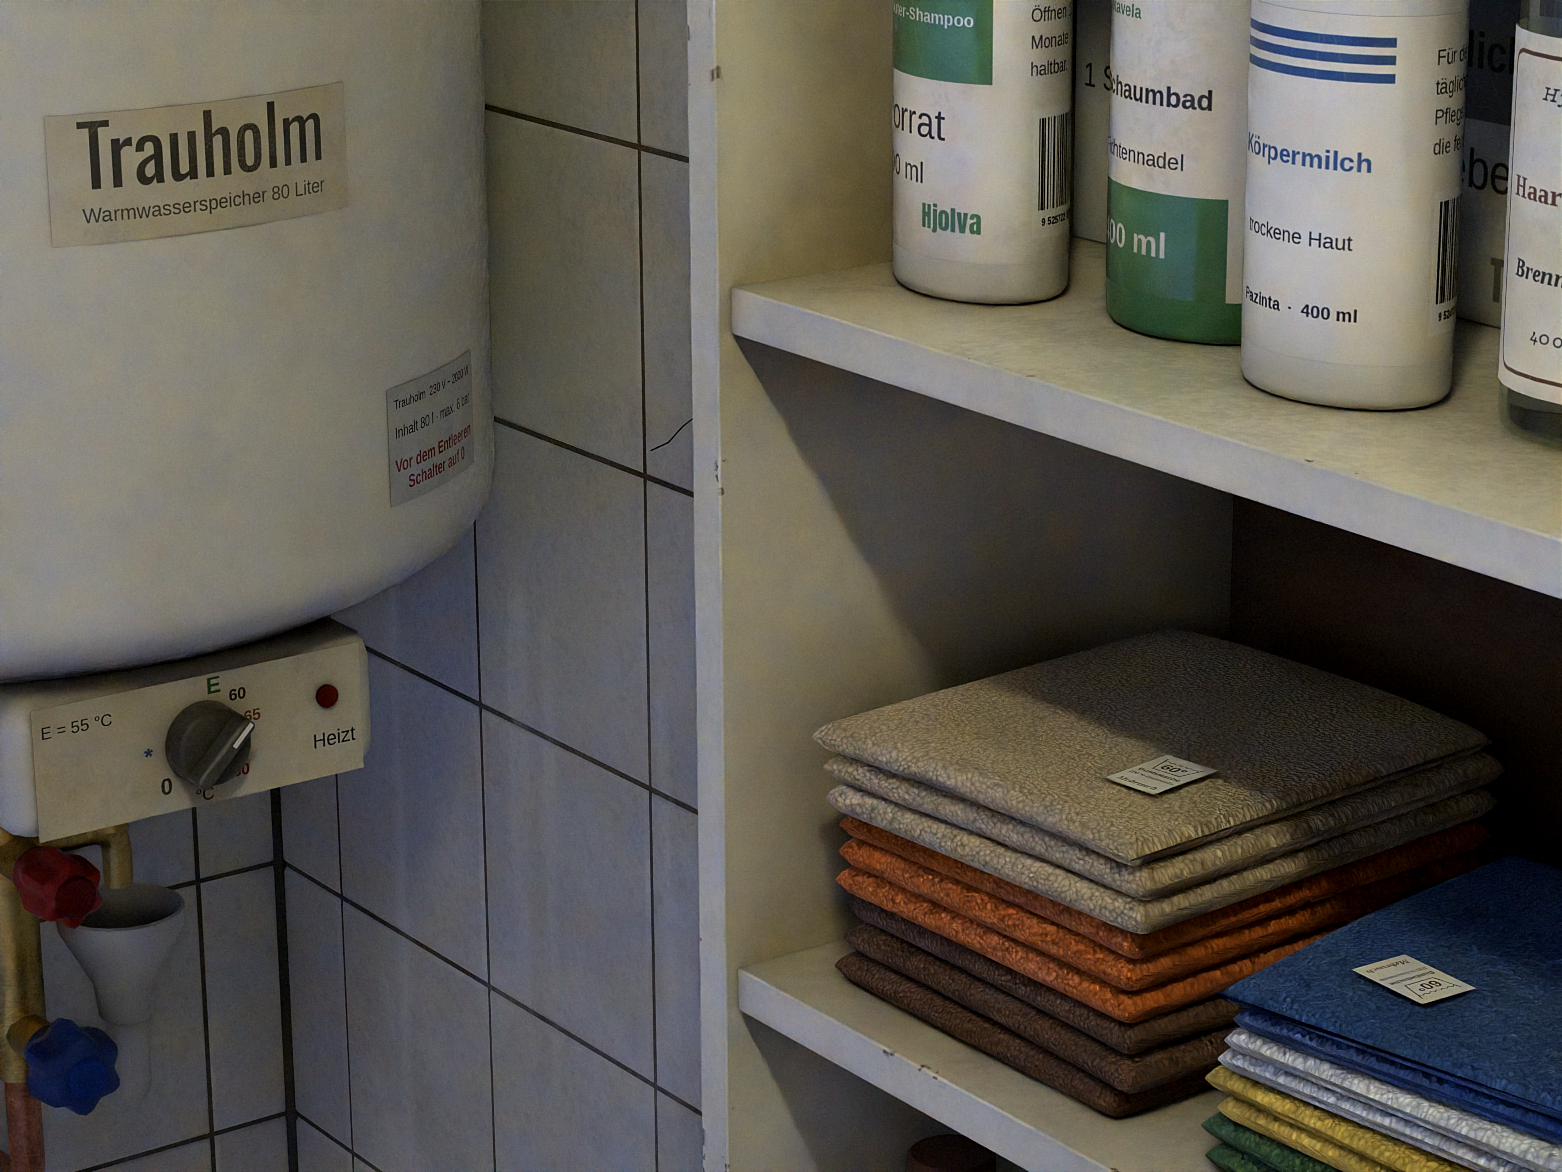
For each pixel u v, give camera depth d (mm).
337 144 1512
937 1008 1257
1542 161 1023
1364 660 1359
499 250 1805
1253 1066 1137
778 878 1315
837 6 1241
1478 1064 1075
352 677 1607
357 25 1510
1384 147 1058
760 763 1298
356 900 2048
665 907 1789
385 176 1540
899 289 1237
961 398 1152
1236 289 1151
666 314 1698
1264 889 1195
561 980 1882
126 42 1441
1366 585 1351
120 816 1557
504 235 1799
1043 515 1348
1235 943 1200
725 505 1263
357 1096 2088
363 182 1529
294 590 1543
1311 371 1084
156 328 1477
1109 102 1174
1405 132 1056
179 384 1488
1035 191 1201
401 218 1555
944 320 1194
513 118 1776
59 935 2043
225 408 1501
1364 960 1145
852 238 1268
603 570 1780
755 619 1282
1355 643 1361
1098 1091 1195
